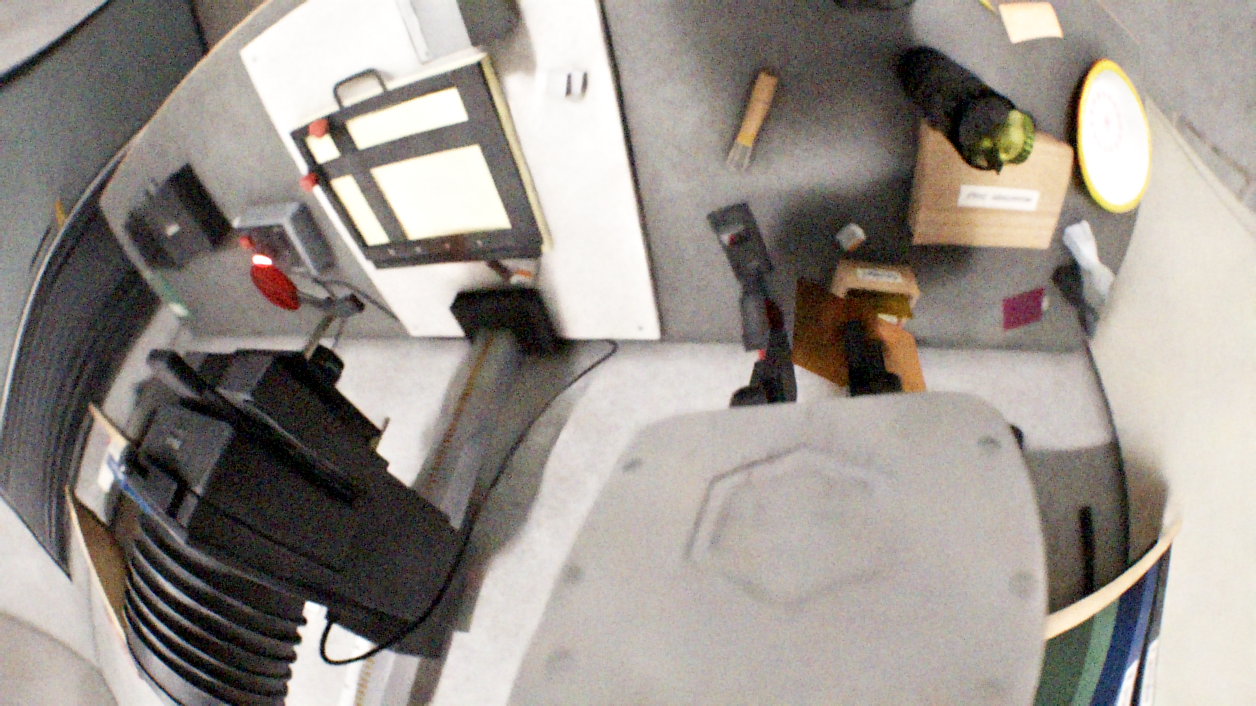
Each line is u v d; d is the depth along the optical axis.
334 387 0.302
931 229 0.394
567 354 0.730
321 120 0.400
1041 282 0.433
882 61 0.315
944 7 0.246
